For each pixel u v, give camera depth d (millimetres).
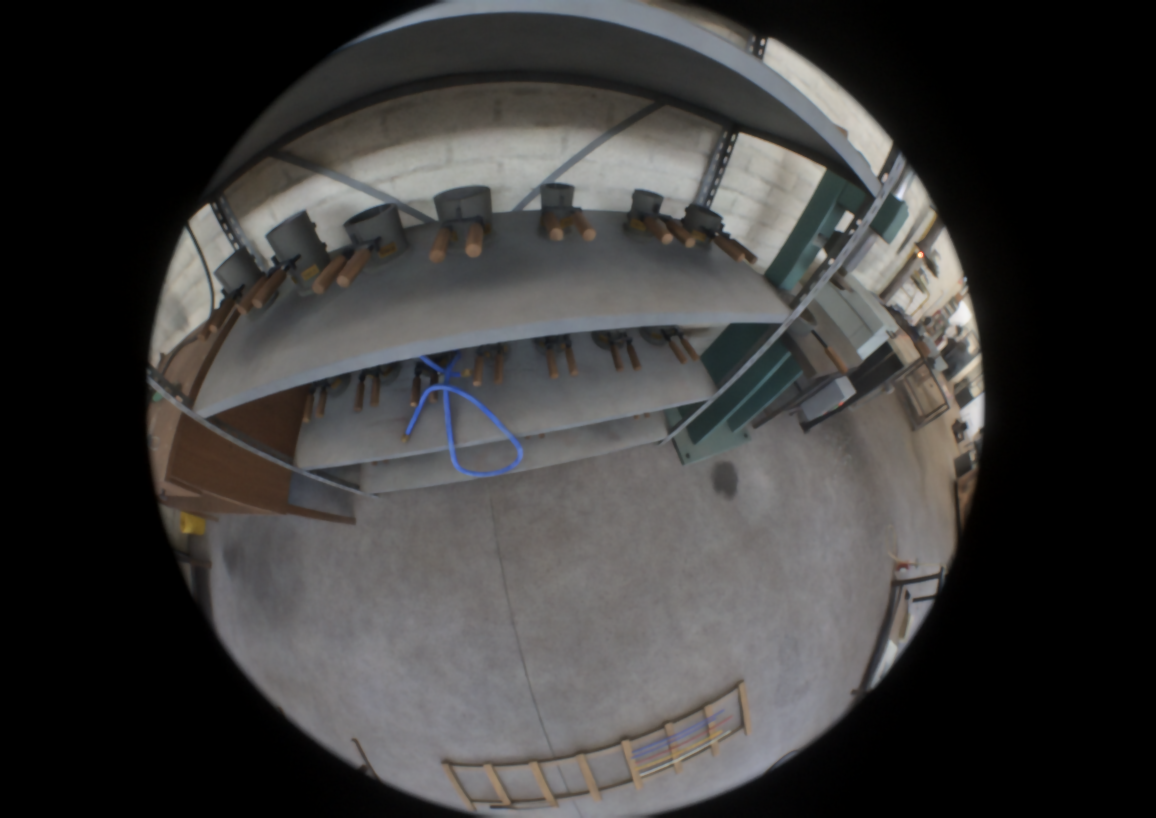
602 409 707
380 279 378
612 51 141
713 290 429
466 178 469
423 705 510
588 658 706
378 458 588
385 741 337
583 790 309
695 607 814
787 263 594
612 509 1031
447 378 604
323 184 325
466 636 713
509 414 677
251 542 660
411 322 320
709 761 345
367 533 861
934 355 1582
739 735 412
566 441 1052
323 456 552
